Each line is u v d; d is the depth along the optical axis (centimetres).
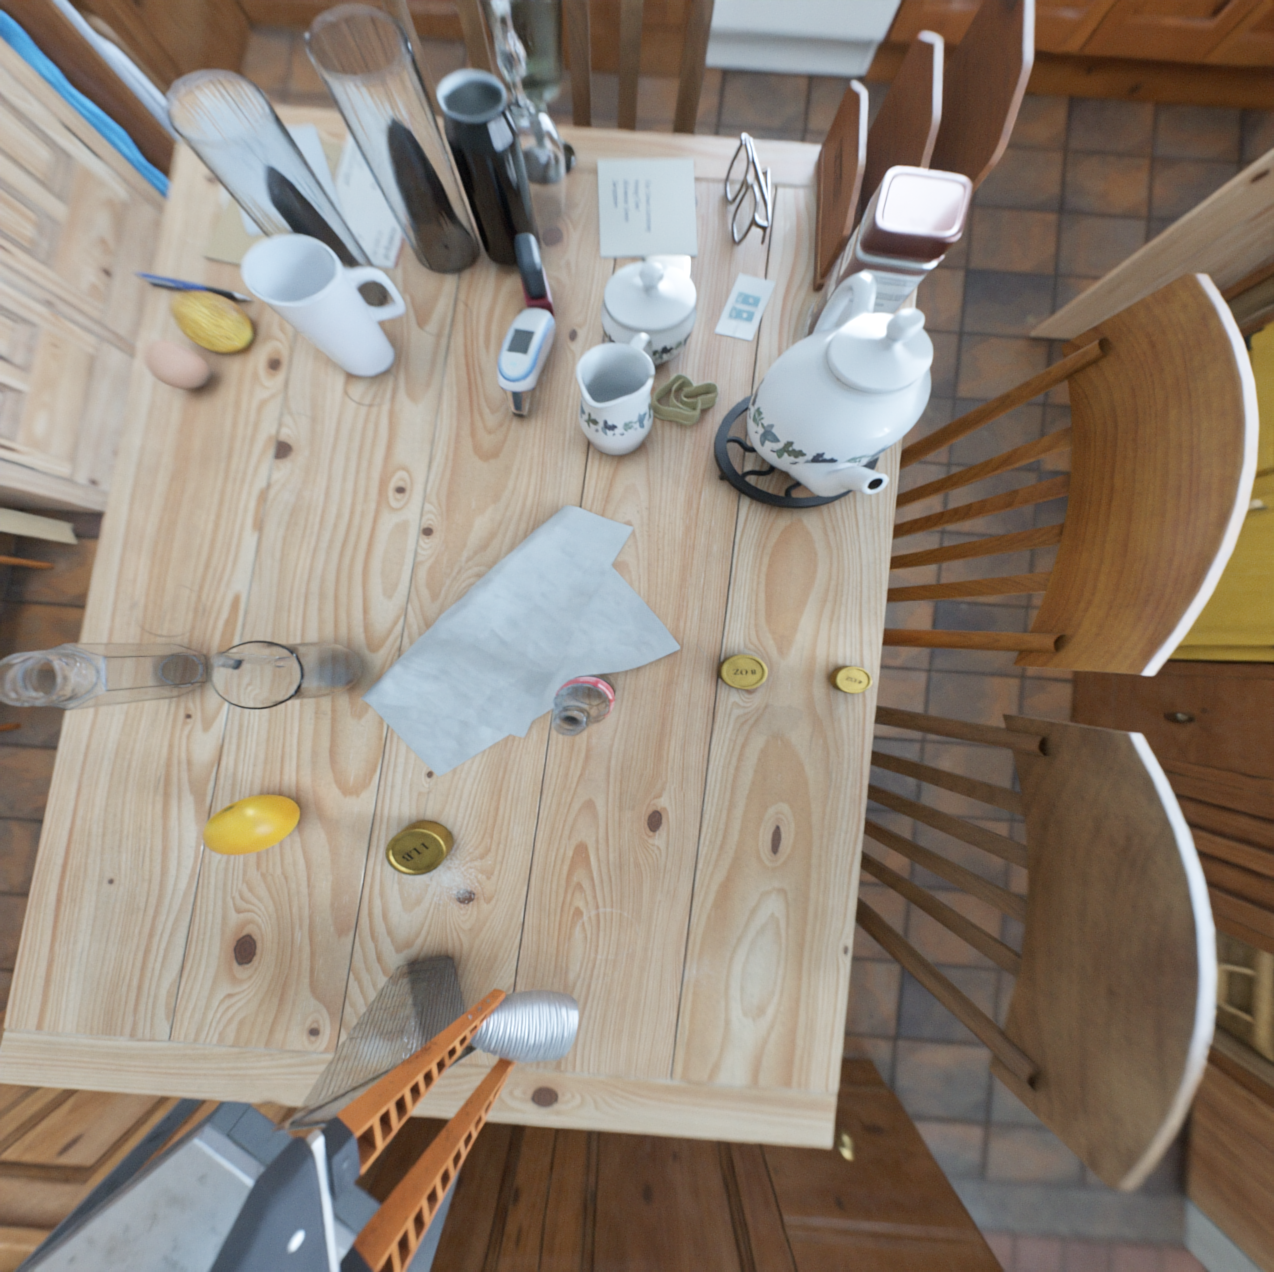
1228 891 82.2
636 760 38.3
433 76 123.5
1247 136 122.9
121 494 39.5
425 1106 36.7
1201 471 26.8
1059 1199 107.6
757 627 38.9
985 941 34.9
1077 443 33.9
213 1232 41.8
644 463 39.7
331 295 31.3
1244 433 25.6
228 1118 44.9
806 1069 36.9
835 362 25.5
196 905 37.6
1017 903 33.3
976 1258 71.9
